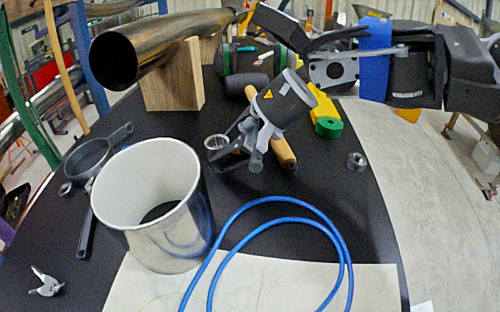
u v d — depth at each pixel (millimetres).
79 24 531
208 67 696
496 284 575
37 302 134
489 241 841
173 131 392
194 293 185
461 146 1768
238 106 461
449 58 100
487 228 928
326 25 2815
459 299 641
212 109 452
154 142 204
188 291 181
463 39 85
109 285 179
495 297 512
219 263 211
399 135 1827
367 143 1701
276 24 163
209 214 201
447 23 2136
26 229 208
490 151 1500
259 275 201
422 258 903
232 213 259
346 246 221
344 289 184
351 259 209
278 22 161
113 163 186
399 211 1167
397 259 201
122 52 300
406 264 898
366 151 1618
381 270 194
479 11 1539
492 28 680
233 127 302
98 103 820
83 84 748
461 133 2019
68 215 242
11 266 153
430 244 959
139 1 995
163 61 321
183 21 346
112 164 185
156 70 385
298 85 202
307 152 344
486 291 585
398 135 1826
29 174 1415
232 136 308
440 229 1023
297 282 194
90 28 3125
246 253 220
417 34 108
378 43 125
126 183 210
